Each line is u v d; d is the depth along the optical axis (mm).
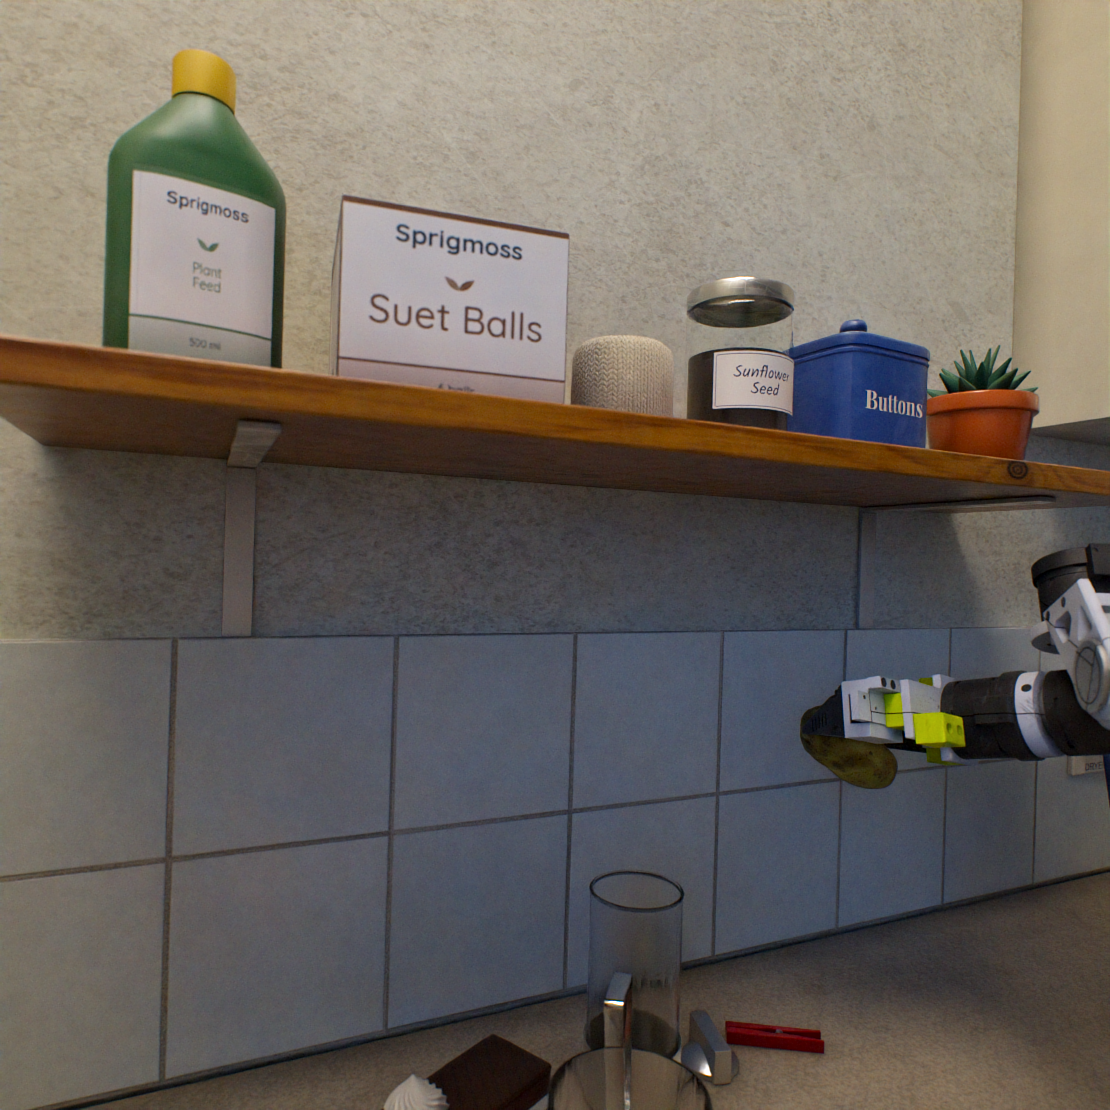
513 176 634
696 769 706
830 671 772
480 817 620
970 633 856
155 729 522
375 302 421
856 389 590
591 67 662
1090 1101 539
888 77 806
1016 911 839
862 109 792
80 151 508
